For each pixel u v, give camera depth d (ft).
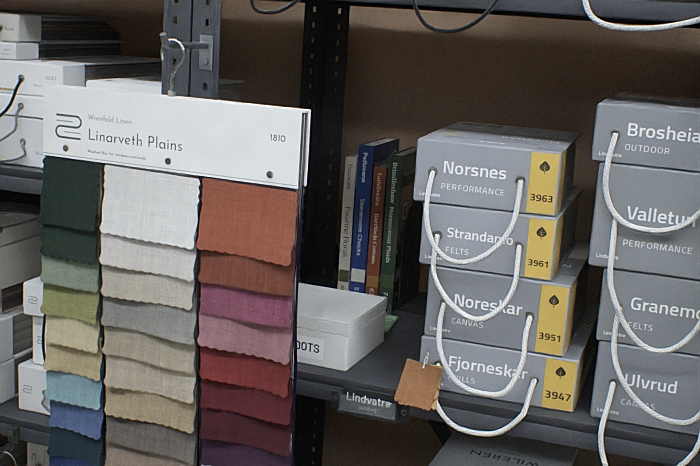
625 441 3.745
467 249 3.889
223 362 3.892
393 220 4.968
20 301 4.996
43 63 4.397
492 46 5.406
